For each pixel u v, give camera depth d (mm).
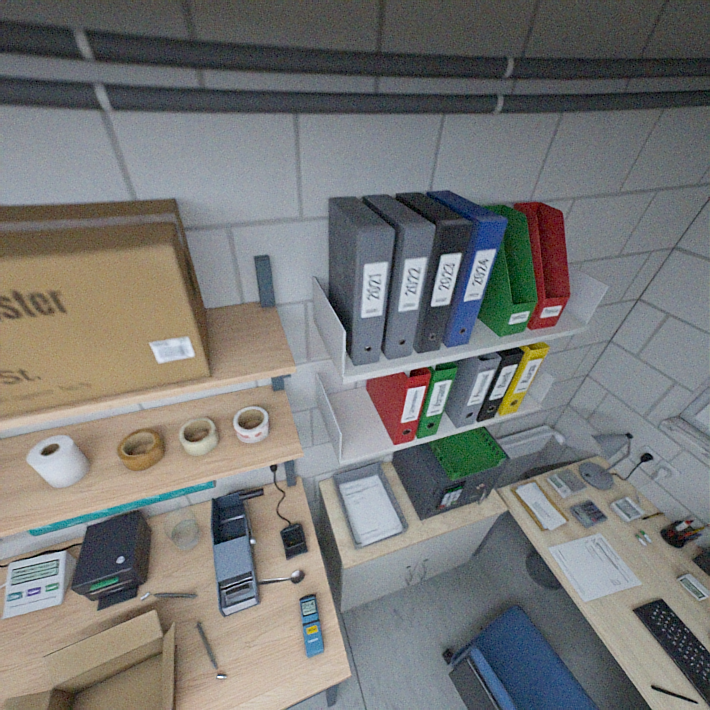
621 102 936
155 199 757
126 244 564
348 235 777
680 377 1563
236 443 1031
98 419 1086
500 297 1007
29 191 709
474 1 750
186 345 691
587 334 1713
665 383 1621
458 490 1503
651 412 1698
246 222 877
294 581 1311
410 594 2062
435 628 1940
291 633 1193
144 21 620
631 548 1600
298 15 675
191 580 1308
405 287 808
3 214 646
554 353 1727
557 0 801
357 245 731
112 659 1032
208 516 1495
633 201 1257
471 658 1194
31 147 672
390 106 763
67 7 587
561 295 1055
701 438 1561
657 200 1293
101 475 939
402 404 1052
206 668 1123
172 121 709
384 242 718
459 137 913
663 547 1611
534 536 1623
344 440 1196
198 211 825
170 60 614
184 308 643
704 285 1431
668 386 1612
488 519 1719
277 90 732
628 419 1808
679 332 1536
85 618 1218
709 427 1546
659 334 1607
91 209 688
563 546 1592
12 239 562
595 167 1111
